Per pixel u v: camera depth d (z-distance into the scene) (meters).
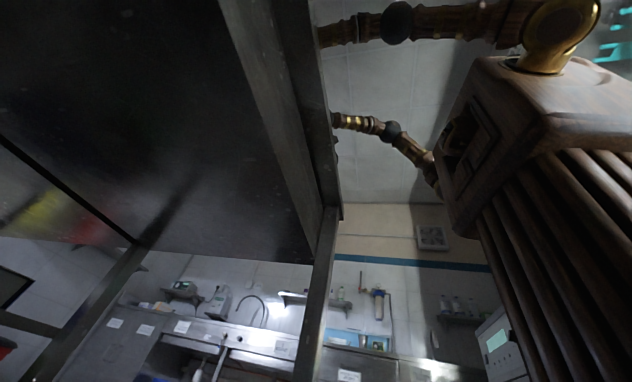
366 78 2.282
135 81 0.268
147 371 2.014
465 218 0.532
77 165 0.416
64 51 0.258
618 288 0.262
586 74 0.487
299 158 0.406
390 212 3.336
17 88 0.312
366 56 2.147
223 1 0.202
